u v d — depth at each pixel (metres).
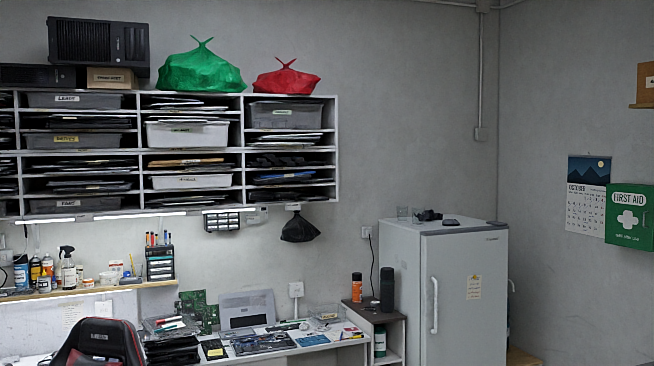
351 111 3.297
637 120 2.709
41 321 2.729
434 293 2.822
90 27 2.327
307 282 3.265
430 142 3.525
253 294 3.134
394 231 3.146
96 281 2.816
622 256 2.822
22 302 2.691
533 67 3.381
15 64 2.278
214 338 2.944
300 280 3.247
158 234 2.917
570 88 3.107
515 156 3.568
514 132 3.569
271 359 2.747
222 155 3.014
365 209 3.379
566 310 3.200
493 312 3.026
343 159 3.299
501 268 3.026
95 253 2.805
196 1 2.909
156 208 2.593
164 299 2.951
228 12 2.977
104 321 2.261
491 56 3.660
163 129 2.529
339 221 3.317
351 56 3.272
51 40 2.269
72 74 2.365
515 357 3.431
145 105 2.843
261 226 3.132
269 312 3.145
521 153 3.513
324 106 3.045
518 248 3.575
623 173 2.797
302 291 3.214
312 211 3.246
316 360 3.323
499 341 3.056
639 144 2.703
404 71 3.417
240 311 3.087
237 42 3.007
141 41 2.390
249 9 3.020
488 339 3.026
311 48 3.173
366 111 3.336
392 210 3.453
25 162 2.458
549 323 3.335
